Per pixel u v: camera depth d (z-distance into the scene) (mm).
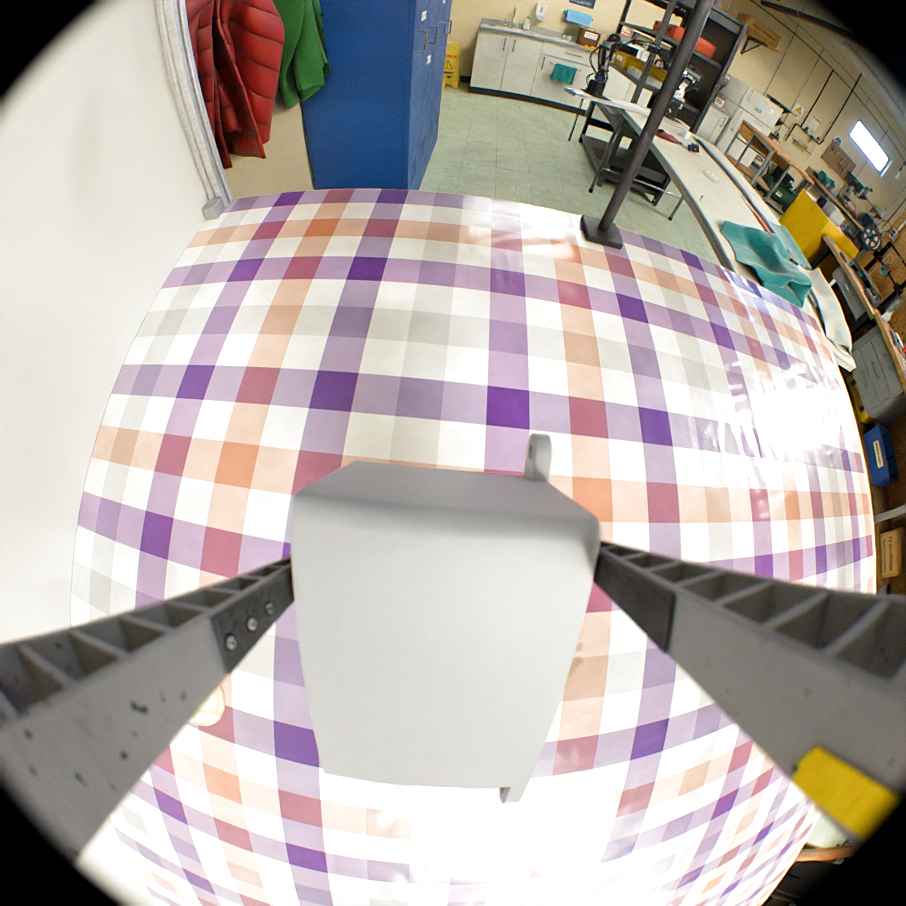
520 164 2055
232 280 392
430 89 1321
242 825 174
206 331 362
